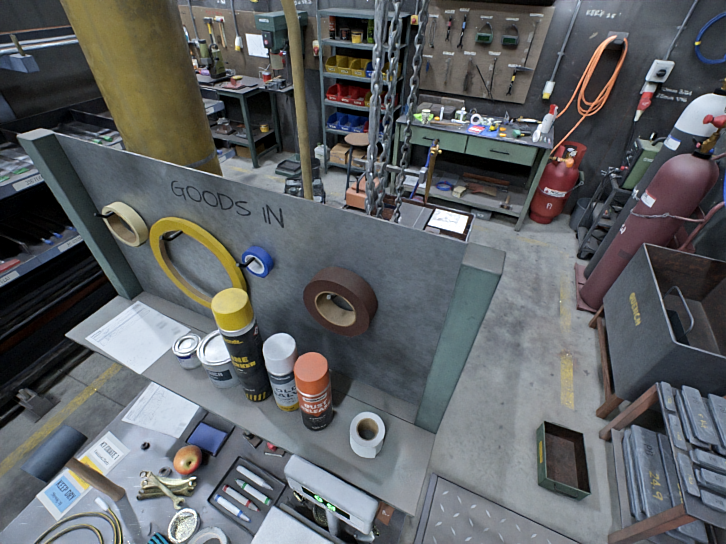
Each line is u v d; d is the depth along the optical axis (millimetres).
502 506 1651
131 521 890
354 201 2135
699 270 2045
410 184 3696
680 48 2628
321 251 576
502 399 2099
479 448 1880
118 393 2059
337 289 553
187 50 719
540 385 2177
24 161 1660
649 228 2130
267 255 630
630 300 2014
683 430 1421
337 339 724
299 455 672
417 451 684
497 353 2349
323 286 564
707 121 1799
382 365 714
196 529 869
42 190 2026
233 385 775
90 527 872
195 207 646
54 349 2048
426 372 665
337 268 574
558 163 3184
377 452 676
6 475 1720
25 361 1970
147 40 631
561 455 1861
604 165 3303
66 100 2094
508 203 3467
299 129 799
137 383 2110
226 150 2689
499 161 3678
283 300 718
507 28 2957
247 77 4235
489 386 2162
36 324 2194
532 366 2280
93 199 788
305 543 785
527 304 2703
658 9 2552
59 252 1775
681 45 2616
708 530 1568
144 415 1096
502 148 3021
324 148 4078
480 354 2339
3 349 2067
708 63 2573
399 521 906
